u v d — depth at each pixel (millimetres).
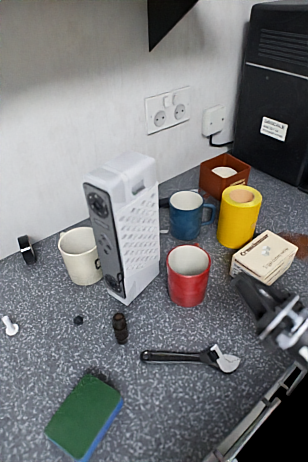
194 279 496
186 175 901
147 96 695
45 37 495
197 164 945
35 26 477
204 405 428
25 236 619
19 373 466
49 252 668
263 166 884
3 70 479
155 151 798
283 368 465
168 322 531
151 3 569
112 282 527
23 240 610
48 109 563
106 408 398
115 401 405
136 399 436
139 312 548
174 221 658
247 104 834
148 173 437
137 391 445
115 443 392
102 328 525
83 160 669
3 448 391
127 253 475
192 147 889
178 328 522
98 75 593
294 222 728
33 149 583
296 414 1194
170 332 517
